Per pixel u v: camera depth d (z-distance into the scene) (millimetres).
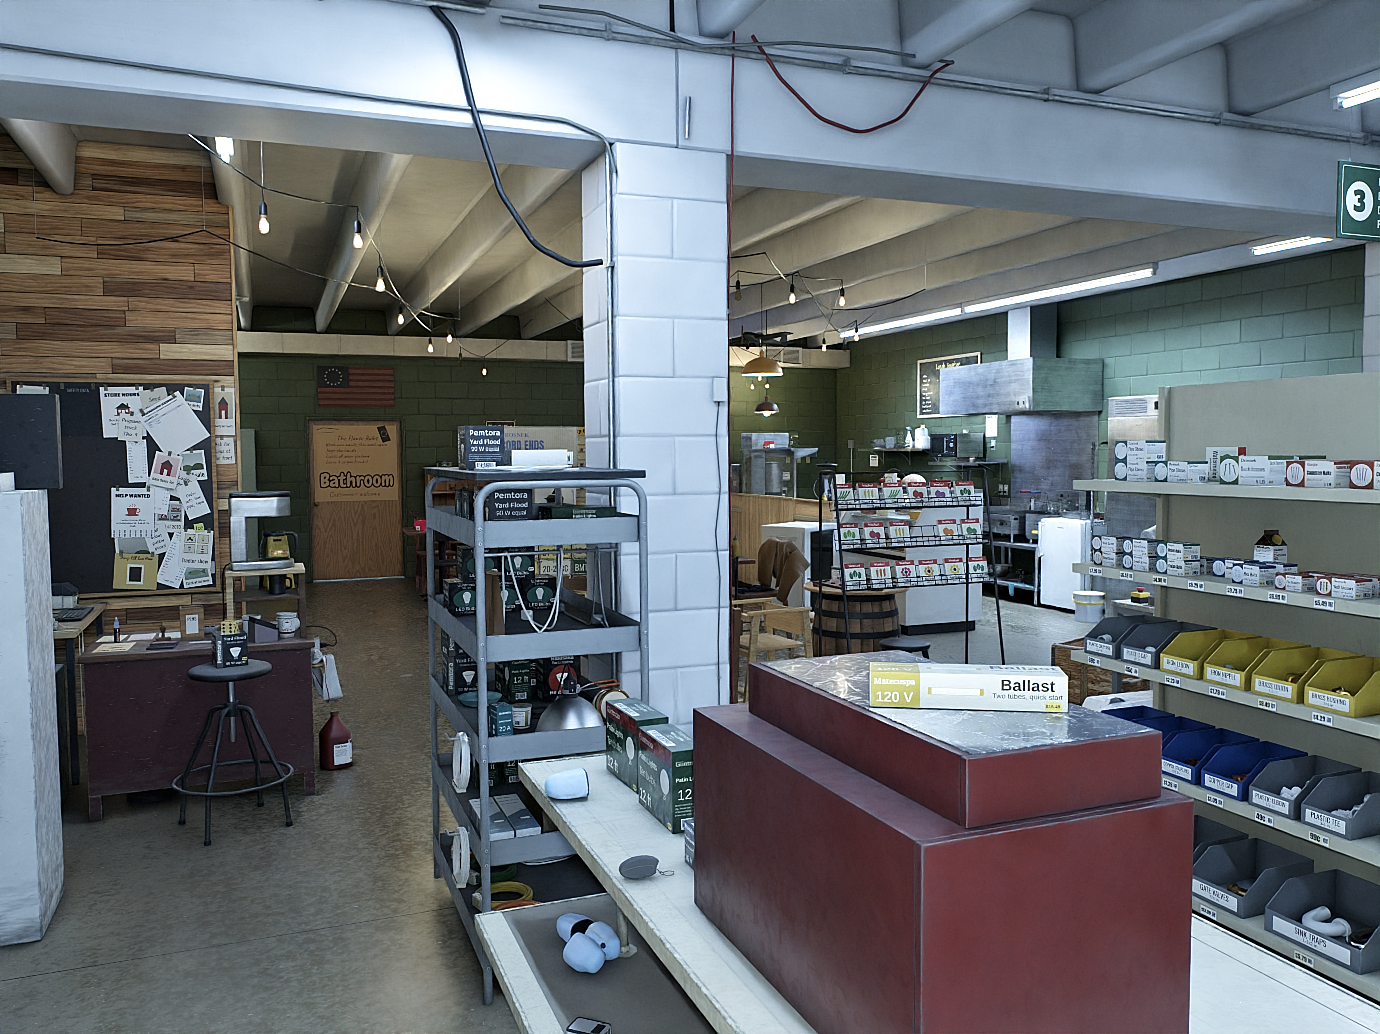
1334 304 8198
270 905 3728
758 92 3742
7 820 3418
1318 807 3071
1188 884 1249
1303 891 3225
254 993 3122
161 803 4821
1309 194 4742
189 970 3264
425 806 4753
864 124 3903
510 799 3397
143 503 6040
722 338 3742
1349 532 3310
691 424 3717
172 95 3079
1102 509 10536
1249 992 1428
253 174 6600
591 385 3894
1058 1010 1187
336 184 6863
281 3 3164
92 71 2995
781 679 1559
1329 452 3364
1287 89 4343
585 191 3894
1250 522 3642
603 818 2121
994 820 1165
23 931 3451
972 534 5671
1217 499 3765
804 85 3806
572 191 7097
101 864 4111
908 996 1140
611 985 2157
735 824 1556
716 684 3805
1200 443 3827
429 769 5305
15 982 3198
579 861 3788
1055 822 1172
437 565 10690
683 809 2035
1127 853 1212
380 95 3281
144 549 6059
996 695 1344
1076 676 6384
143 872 4030
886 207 7108
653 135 3609
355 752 5615
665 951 1572
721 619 3798
